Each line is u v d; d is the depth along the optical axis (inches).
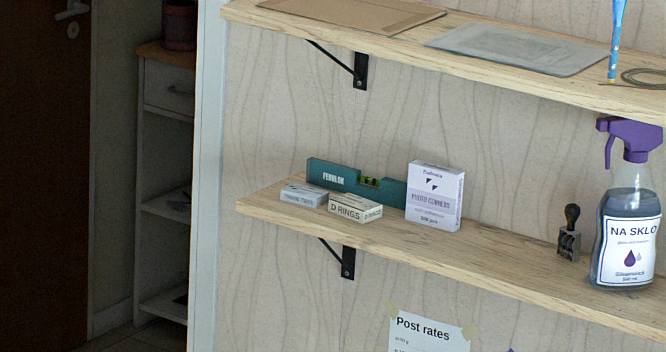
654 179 104.98
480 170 111.37
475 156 111.31
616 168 106.16
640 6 102.71
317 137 117.60
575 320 110.33
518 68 98.68
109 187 215.87
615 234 102.07
